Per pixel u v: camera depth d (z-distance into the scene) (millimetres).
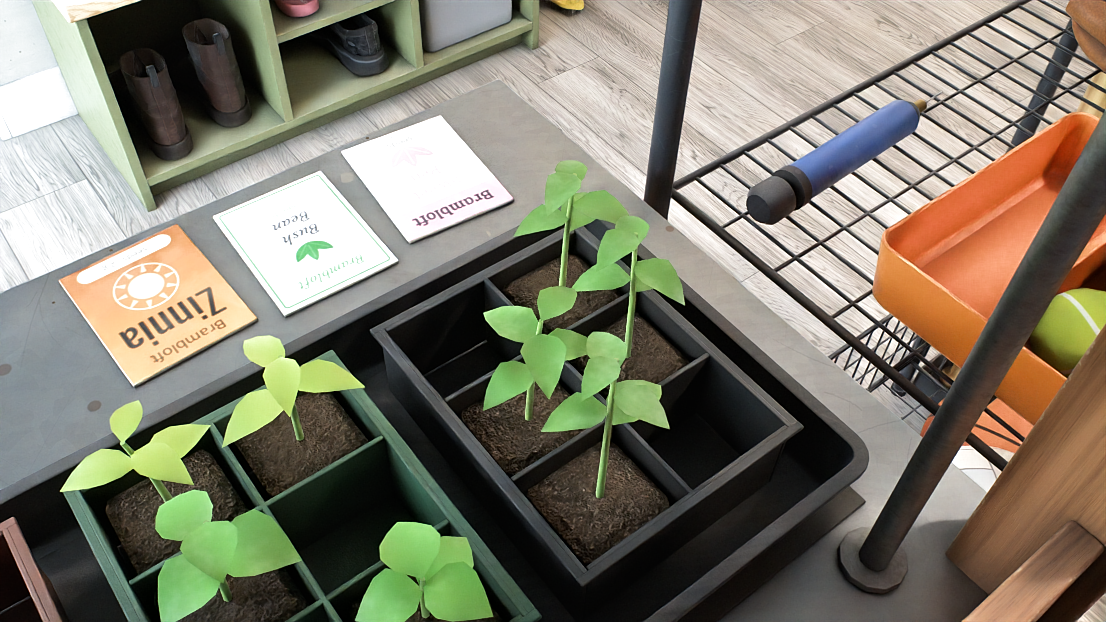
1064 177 808
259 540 409
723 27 2362
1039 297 348
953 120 2153
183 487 472
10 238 1839
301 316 617
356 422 520
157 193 1926
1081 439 413
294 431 493
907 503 458
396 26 2077
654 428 538
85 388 576
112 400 571
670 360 530
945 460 428
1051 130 766
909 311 688
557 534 469
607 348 426
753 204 756
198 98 1981
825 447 526
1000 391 654
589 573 440
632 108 2147
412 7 1983
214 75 1859
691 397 544
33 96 1997
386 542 402
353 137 2057
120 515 461
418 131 733
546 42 2300
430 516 481
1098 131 302
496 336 577
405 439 553
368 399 498
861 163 795
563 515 467
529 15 2219
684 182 795
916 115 823
